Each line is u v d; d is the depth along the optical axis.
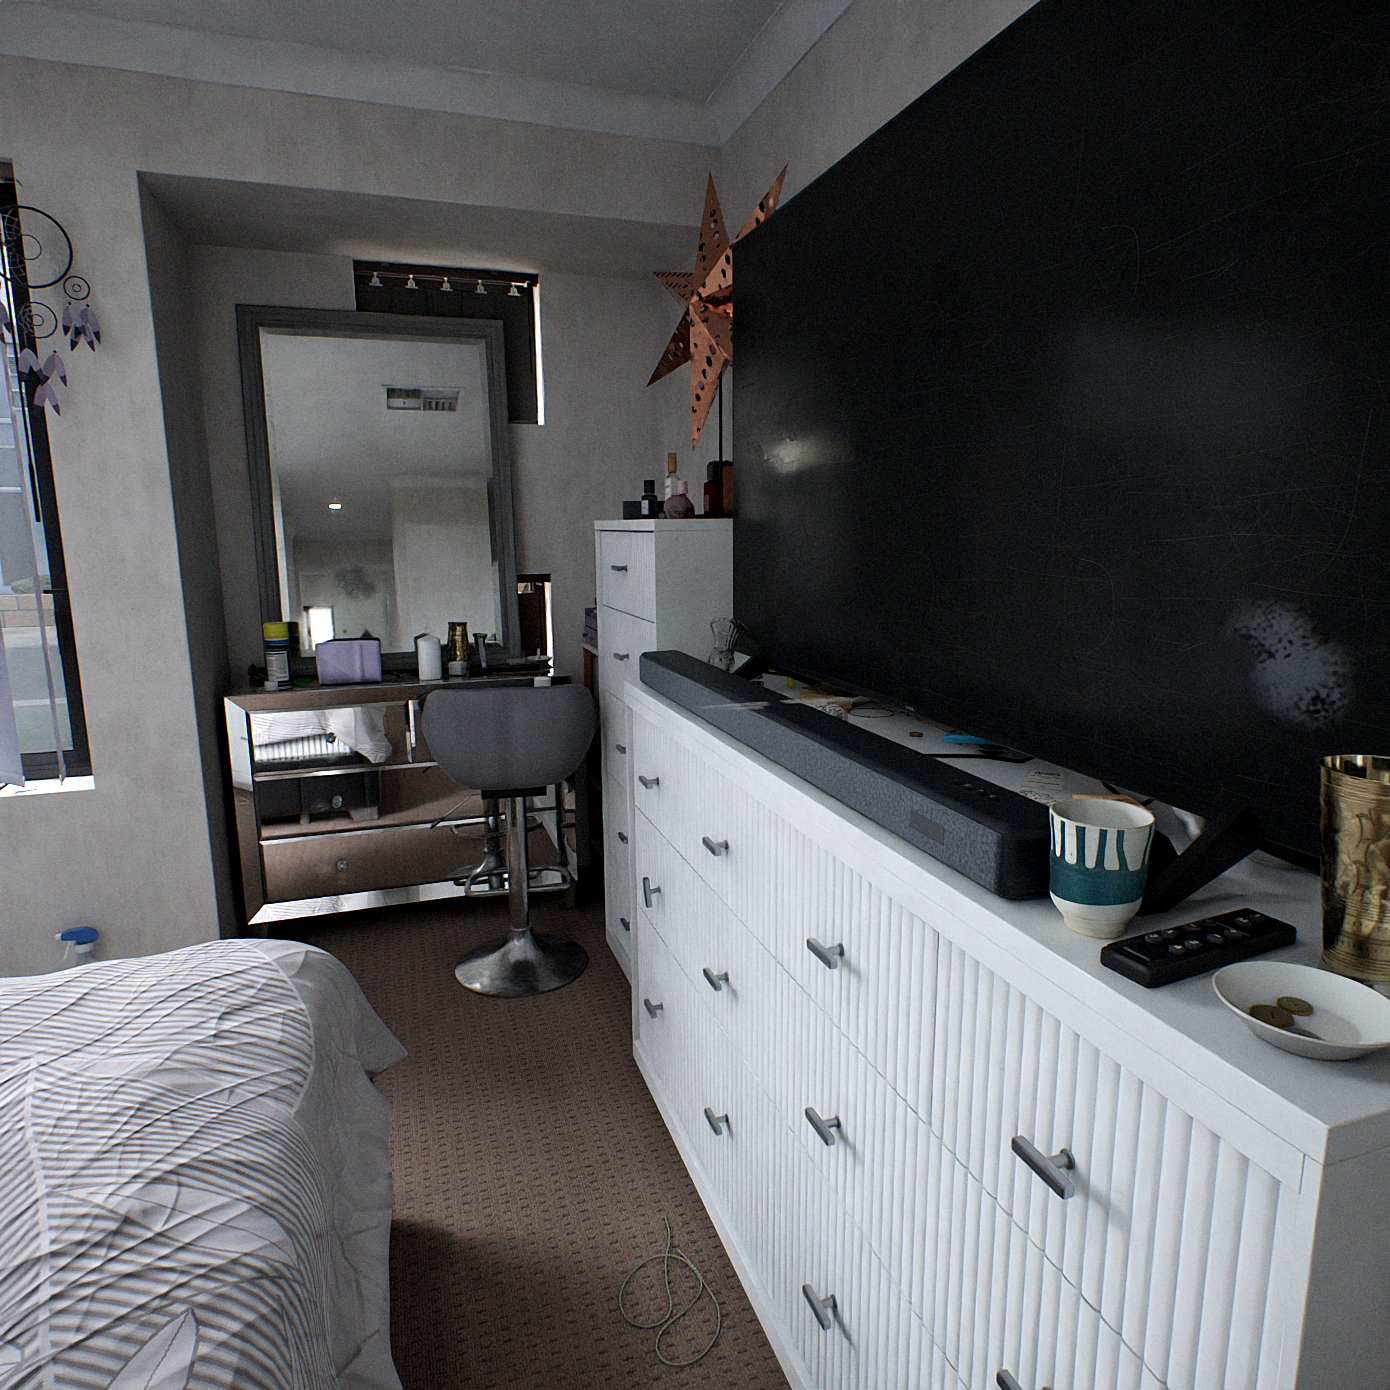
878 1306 1.083
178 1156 1.016
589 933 2.954
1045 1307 0.784
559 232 2.711
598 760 3.454
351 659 2.827
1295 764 0.767
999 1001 0.817
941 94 1.166
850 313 1.421
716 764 1.460
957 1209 0.905
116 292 2.242
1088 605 0.981
